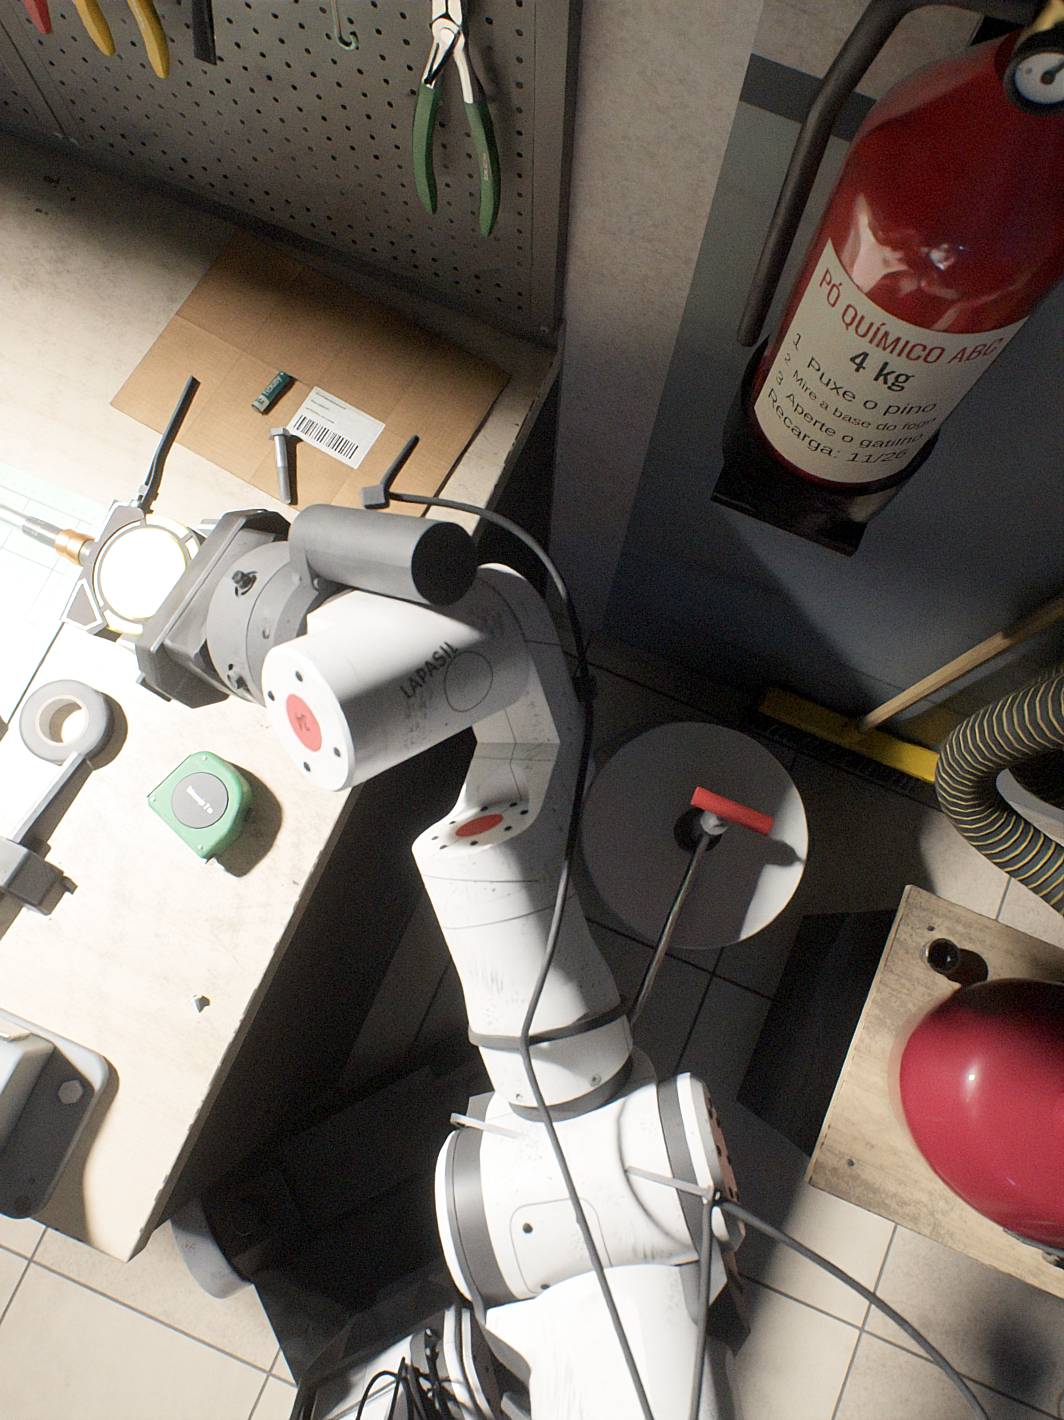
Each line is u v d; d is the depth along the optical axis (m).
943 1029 1.060
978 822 1.215
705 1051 1.666
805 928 1.666
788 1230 1.613
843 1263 1.605
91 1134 0.798
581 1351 0.424
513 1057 0.466
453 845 0.459
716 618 1.464
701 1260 0.444
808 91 0.605
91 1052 0.799
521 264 0.876
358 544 0.425
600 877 1.363
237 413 0.922
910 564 1.086
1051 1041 1.013
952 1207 1.138
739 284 0.787
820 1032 1.378
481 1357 1.023
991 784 1.166
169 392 0.925
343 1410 0.910
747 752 1.403
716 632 1.517
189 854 0.844
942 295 0.508
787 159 0.658
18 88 0.896
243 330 0.939
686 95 0.644
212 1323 1.567
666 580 1.407
